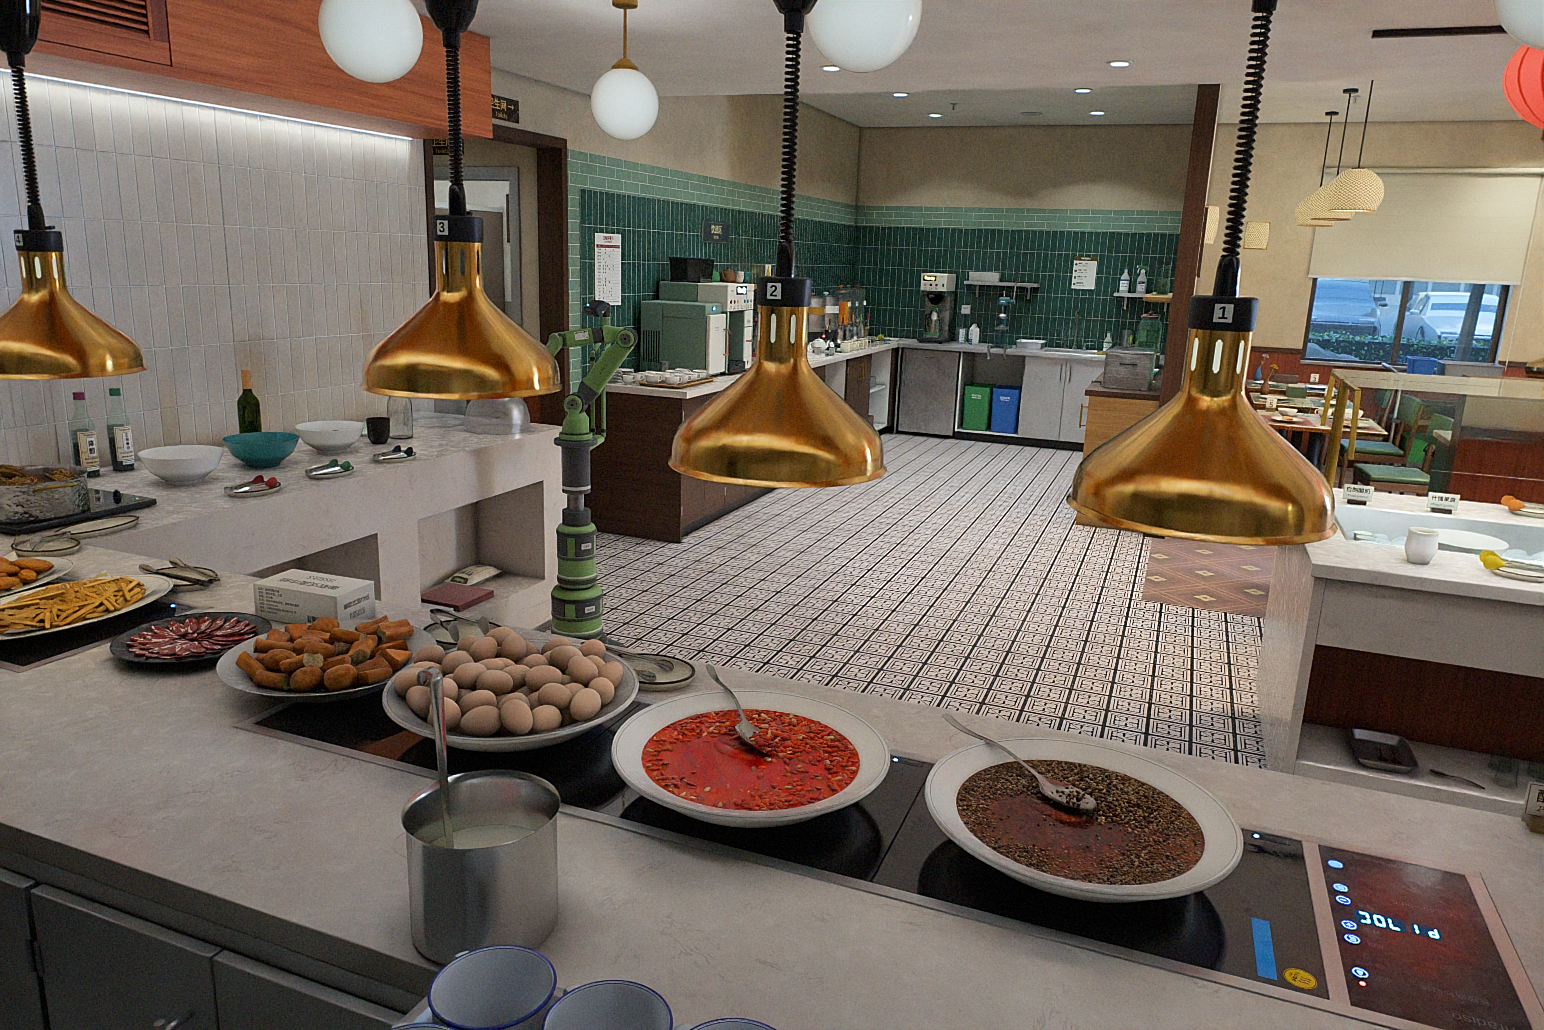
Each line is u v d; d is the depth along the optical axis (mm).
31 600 2023
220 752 1580
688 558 5837
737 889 1286
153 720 1676
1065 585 5596
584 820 1429
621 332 3925
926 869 1343
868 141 10376
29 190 1880
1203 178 6137
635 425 6073
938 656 4520
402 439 4154
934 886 1307
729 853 1360
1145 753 1688
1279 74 4519
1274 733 3305
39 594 2058
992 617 5045
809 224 9357
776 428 1320
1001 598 5338
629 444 6114
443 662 1696
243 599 2251
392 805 1449
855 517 6906
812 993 1109
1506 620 2733
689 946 1177
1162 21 3638
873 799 1512
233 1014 1237
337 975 1185
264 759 1564
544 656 1756
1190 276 6271
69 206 3267
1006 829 1337
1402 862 1399
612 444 6157
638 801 1483
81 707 1712
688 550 5995
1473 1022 1101
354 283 4411
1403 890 1335
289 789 1481
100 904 1321
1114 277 9779
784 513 6943
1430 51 3957
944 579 5623
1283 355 9393
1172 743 3769
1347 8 3371
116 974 1310
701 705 1650
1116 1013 1096
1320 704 3243
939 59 4464
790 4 1292
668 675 1912
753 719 1621
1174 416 1203
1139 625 5009
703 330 6470
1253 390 8660
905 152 10264
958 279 10318
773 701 1672
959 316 10389
